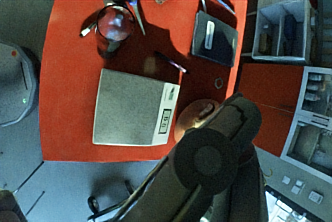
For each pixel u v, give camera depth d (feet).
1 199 0.453
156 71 1.392
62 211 3.967
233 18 1.666
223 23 1.535
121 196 4.989
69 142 1.164
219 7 1.523
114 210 3.895
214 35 1.519
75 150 1.206
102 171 4.400
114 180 4.688
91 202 3.990
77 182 4.058
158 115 1.395
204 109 1.464
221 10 1.548
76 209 4.223
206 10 1.427
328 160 3.296
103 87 1.077
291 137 3.736
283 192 4.584
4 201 0.460
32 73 2.258
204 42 1.482
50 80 0.971
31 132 3.086
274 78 4.381
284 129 3.976
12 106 2.155
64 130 1.120
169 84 1.379
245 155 0.185
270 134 4.408
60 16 0.868
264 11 4.646
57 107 1.050
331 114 3.382
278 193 4.868
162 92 1.327
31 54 2.428
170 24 1.322
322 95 3.692
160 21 1.269
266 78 4.665
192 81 1.615
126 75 1.138
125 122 1.236
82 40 1.013
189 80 1.593
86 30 0.975
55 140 1.096
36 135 3.175
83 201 4.296
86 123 1.205
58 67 0.978
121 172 4.741
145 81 1.226
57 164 3.632
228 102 0.180
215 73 1.744
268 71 4.590
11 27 2.181
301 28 4.211
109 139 1.204
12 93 2.105
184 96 1.617
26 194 3.225
